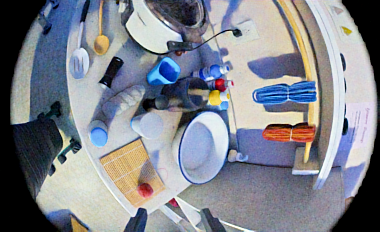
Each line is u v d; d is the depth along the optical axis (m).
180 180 0.456
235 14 0.401
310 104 0.244
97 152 0.260
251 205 0.324
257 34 0.366
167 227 1.284
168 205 0.802
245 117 0.540
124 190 0.293
